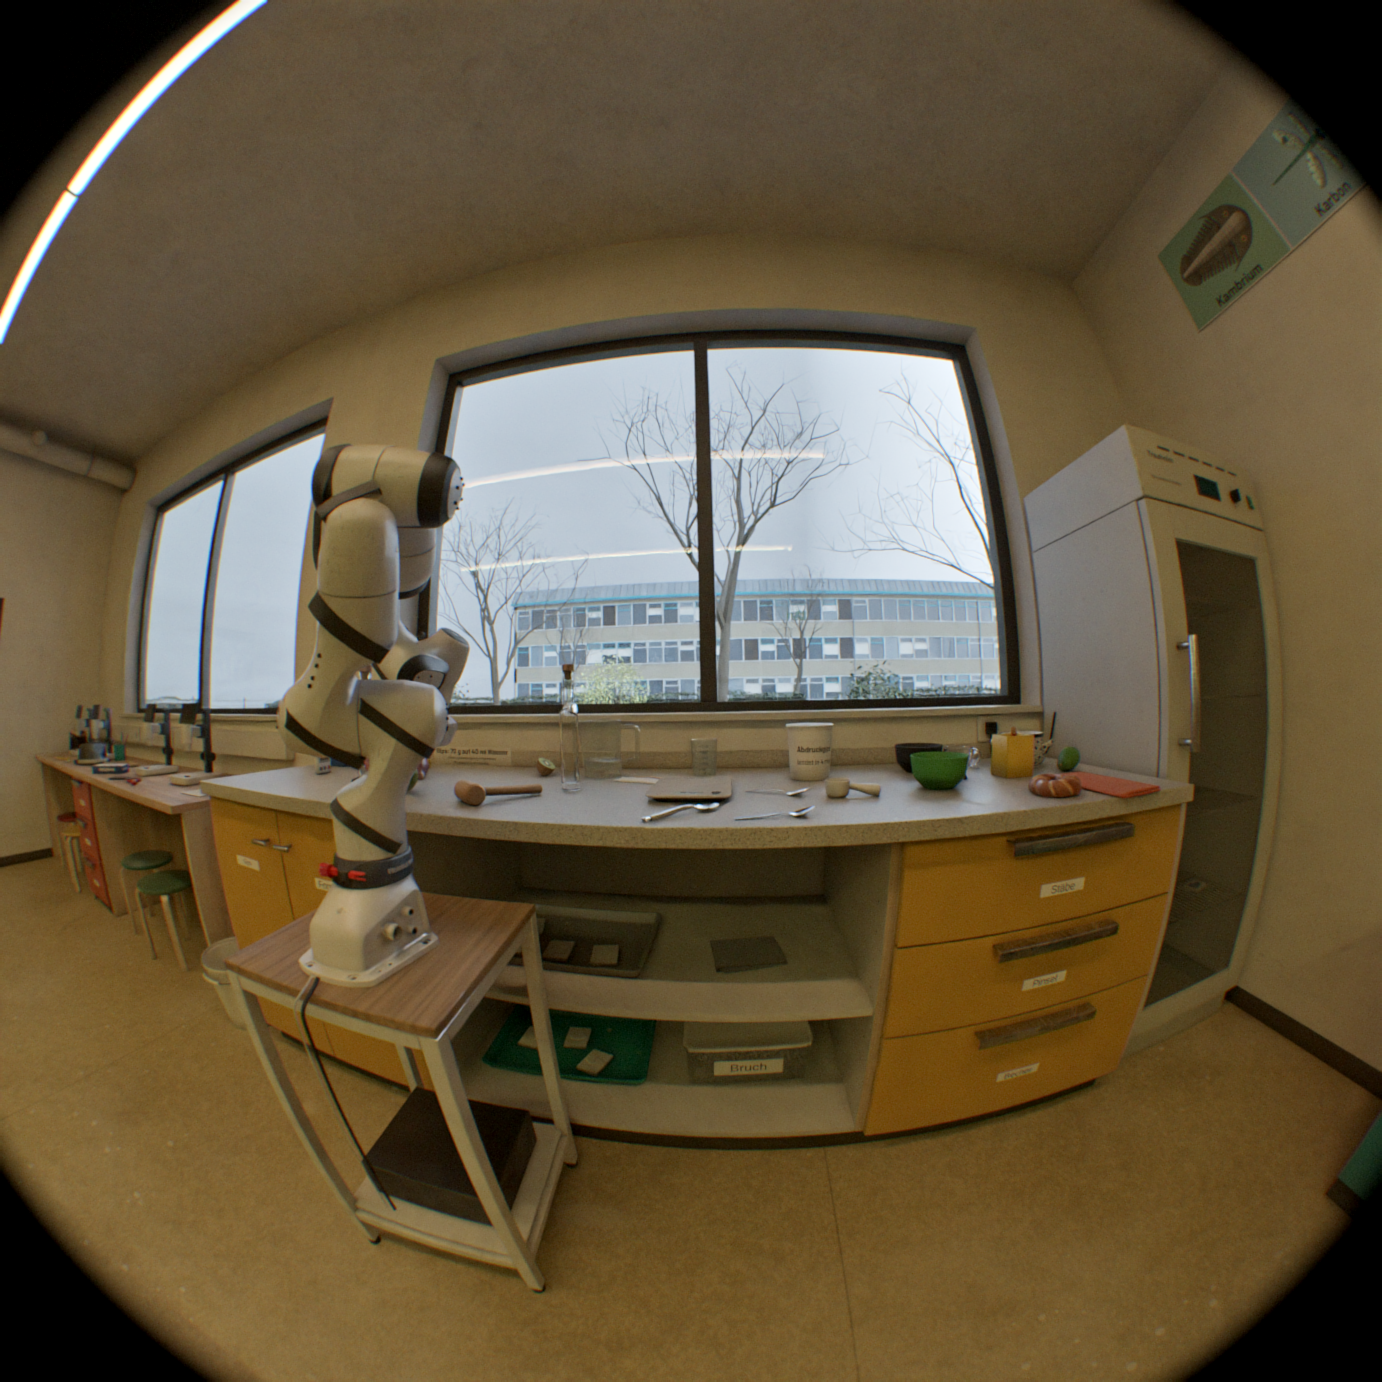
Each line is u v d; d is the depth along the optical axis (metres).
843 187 1.135
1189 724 0.754
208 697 1.812
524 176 1.046
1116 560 0.912
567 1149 0.735
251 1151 0.465
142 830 1.367
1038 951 0.680
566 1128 0.737
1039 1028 0.673
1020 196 0.943
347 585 0.463
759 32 0.493
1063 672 1.191
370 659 0.518
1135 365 1.139
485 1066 0.942
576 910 1.227
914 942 0.735
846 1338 0.282
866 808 0.817
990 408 1.415
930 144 0.840
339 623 0.475
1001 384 1.349
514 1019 1.151
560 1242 0.520
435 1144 0.553
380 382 1.556
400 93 0.519
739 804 0.900
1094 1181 0.444
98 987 0.626
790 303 1.417
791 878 1.376
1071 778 0.744
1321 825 0.555
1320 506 0.511
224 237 0.733
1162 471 0.760
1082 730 1.099
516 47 0.479
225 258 0.838
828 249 1.406
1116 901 0.697
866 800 0.882
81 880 1.172
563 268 1.495
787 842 0.728
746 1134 0.772
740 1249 0.523
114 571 1.790
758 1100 0.874
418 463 0.509
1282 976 0.557
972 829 0.702
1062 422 1.327
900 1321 0.293
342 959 0.453
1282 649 0.745
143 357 1.037
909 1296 0.344
